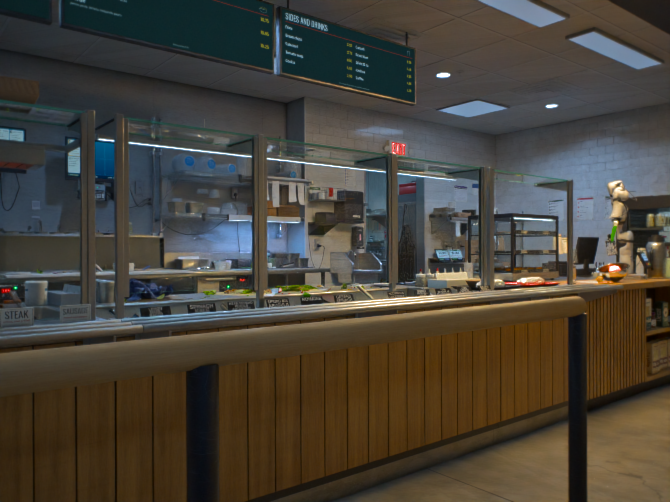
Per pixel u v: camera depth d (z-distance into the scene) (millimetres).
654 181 6744
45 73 4991
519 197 8139
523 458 2985
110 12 3036
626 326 4079
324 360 2397
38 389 573
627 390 4233
